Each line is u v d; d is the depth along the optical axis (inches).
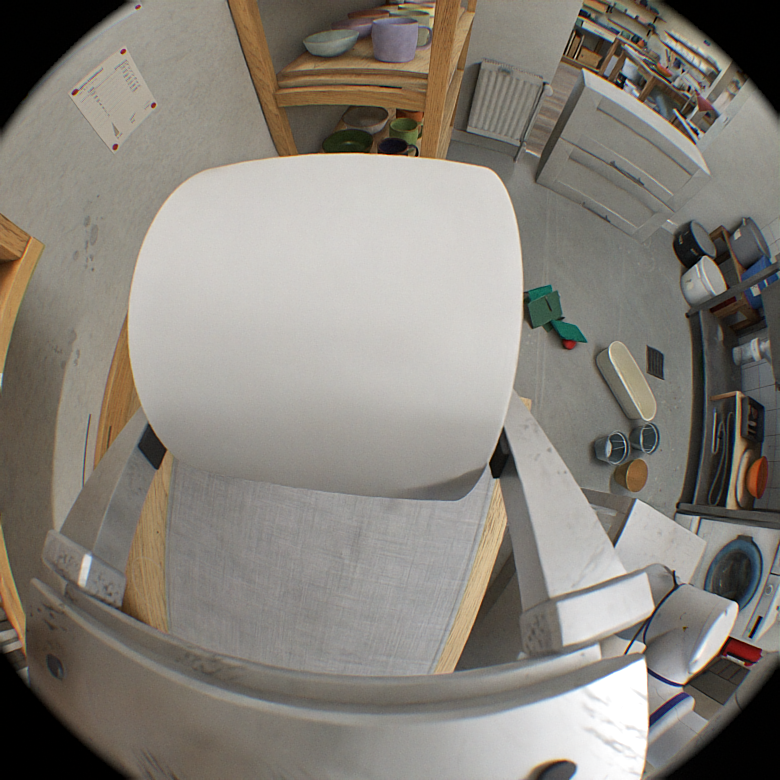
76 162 5.64
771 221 25.18
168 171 12.45
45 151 3.26
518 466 2.75
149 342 2.50
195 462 3.56
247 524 13.98
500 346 2.49
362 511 14.23
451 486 3.39
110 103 5.15
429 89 14.96
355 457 3.04
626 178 41.86
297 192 2.51
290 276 2.41
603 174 44.61
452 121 50.31
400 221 2.45
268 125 19.82
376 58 14.89
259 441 2.99
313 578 13.65
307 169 2.69
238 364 2.57
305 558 13.81
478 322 2.46
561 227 55.05
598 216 56.19
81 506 2.09
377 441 2.88
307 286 2.42
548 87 32.80
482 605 37.71
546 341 51.09
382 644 13.10
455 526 14.18
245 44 10.14
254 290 2.42
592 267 53.80
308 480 3.52
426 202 2.52
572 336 48.27
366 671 12.75
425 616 13.41
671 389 50.37
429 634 13.23
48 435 8.65
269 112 18.00
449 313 2.45
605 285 53.27
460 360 2.53
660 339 51.96
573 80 70.46
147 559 13.41
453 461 3.02
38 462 7.80
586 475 47.74
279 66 15.73
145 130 8.79
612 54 52.85
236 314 2.45
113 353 13.30
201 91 10.65
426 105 16.54
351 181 2.58
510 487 2.88
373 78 15.45
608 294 52.98
